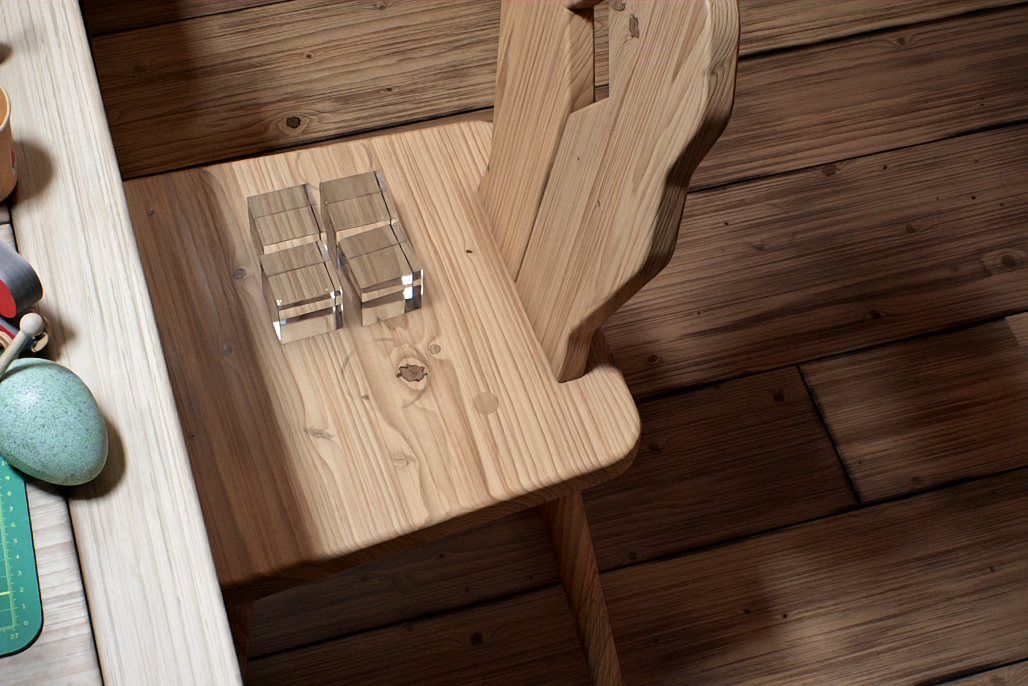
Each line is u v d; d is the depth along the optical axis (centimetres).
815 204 216.8
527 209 146.6
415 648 183.7
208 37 227.4
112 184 116.9
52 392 101.6
